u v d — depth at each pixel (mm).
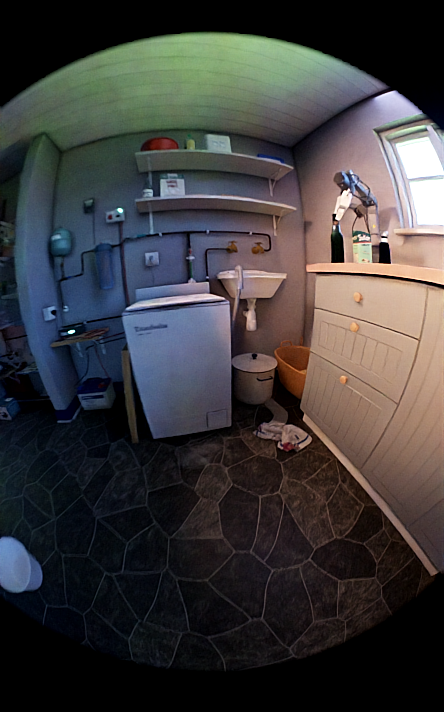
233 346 1507
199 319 755
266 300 1425
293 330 1576
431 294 238
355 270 466
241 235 1203
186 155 754
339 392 657
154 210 1007
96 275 1097
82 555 303
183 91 336
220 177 998
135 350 743
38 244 751
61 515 440
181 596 230
